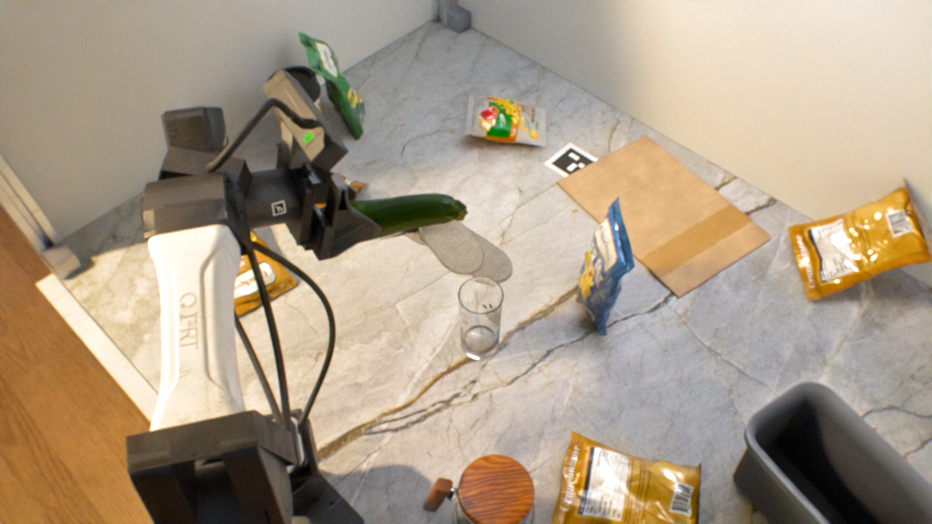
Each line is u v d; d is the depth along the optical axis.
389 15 1.430
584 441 0.923
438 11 1.508
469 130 1.266
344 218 0.763
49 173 1.087
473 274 1.121
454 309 1.085
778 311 1.082
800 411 0.879
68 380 1.812
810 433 0.885
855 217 1.057
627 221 1.184
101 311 1.085
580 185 1.233
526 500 0.788
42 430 1.731
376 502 0.910
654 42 1.204
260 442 0.514
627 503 0.856
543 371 1.022
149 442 0.505
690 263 1.128
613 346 1.046
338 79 1.225
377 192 1.230
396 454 0.948
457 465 0.939
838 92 1.027
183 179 0.619
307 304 1.091
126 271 1.130
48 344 1.876
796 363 1.028
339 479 0.928
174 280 0.571
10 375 1.821
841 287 1.064
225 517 0.547
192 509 0.532
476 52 1.462
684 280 1.110
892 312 1.080
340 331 1.062
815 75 1.037
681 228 1.174
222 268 0.586
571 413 0.983
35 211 1.061
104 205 1.191
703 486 0.921
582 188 1.229
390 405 0.990
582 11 1.275
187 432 0.509
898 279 1.117
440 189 1.234
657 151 1.282
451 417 0.979
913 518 0.798
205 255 0.581
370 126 1.330
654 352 1.040
